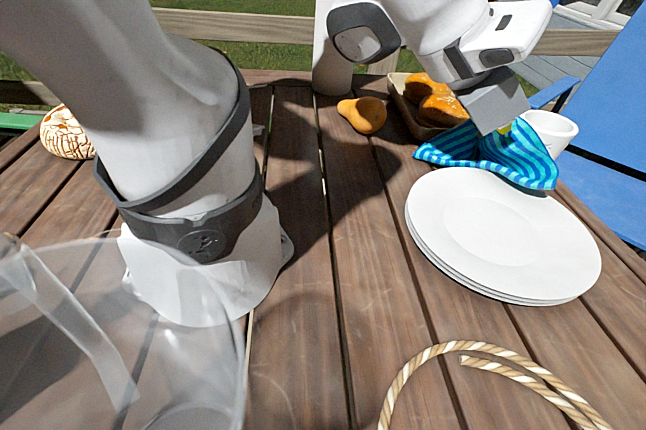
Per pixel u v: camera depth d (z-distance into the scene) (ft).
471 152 1.795
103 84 0.505
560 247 1.296
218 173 0.724
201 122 0.623
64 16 0.417
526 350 1.042
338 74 2.249
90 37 0.444
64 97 0.550
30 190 1.441
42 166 1.567
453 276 1.170
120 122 0.570
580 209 1.580
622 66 3.630
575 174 3.681
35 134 1.761
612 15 7.312
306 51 10.313
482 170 1.607
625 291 1.239
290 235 1.339
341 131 1.989
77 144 1.561
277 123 2.013
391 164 1.762
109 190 0.734
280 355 0.980
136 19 0.466
